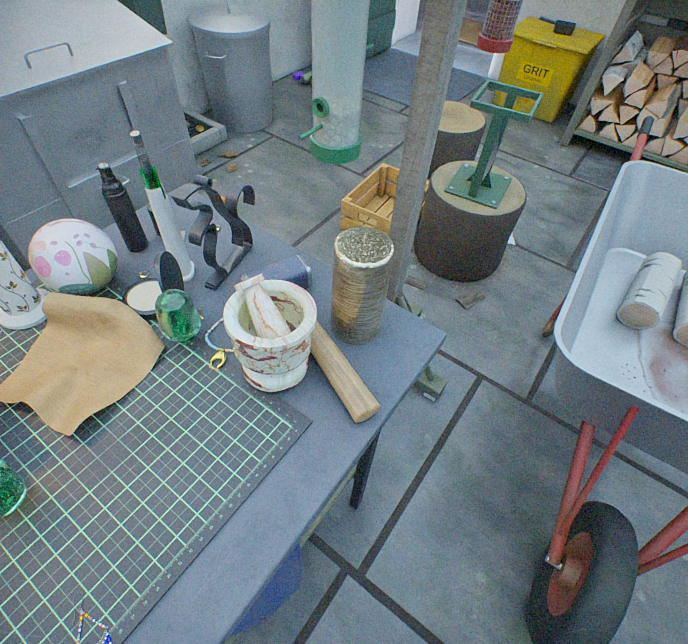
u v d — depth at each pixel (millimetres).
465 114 1893
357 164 2251
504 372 1453
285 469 452
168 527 407
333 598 1012
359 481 977
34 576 376
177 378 512
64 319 516
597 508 909
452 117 1867
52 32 1415
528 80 2588
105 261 550
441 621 994
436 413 1341
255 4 2456
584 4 2521
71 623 356
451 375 1435
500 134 1507
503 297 1681
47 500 417
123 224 610
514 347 1524
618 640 987
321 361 515
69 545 393
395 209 986
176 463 446
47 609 361
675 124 2302
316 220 1931
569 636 774
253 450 460
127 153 1646
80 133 1471
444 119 1852
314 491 439
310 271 598
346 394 486
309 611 993
